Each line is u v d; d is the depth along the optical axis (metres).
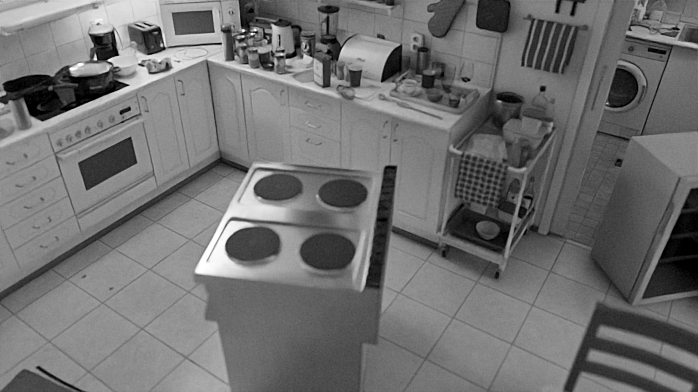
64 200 3.134
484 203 2.883
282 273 2.012
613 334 2.904
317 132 3.461
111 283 3.184
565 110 3.114
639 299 3.035
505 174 2.724
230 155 4.194
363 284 1.941
